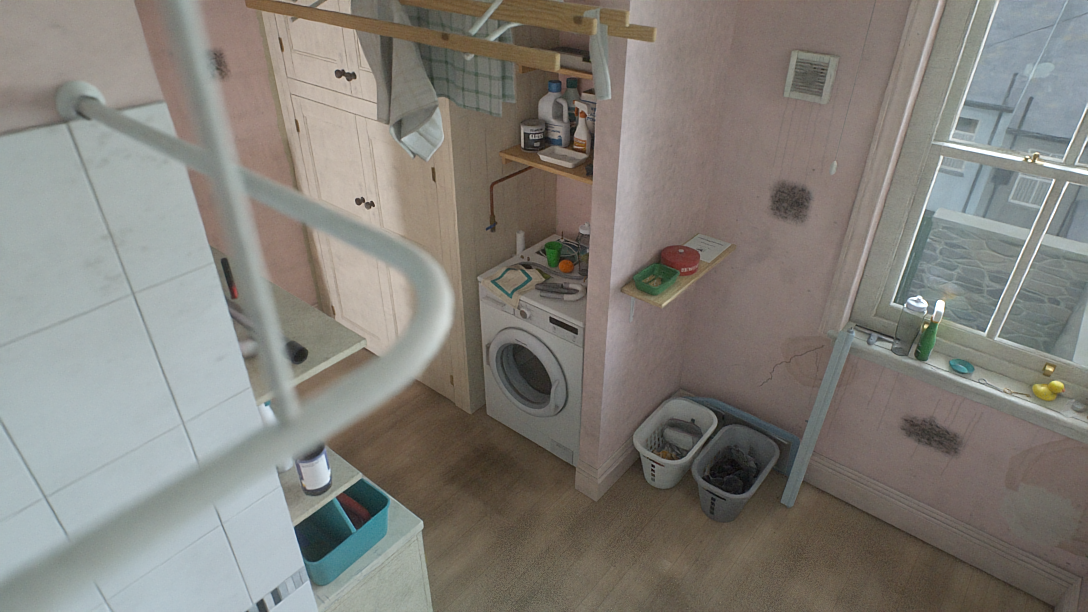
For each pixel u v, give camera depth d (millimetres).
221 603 1307
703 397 3238
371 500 1856
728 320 3062
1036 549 2575
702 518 2956
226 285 1642
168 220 969
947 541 2784
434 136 1775
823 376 2863
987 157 2251
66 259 883
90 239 897
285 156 3582
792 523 2936
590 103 2894
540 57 1219
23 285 854
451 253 3033
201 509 303
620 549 2816
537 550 2809
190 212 990
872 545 2842
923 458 2722
